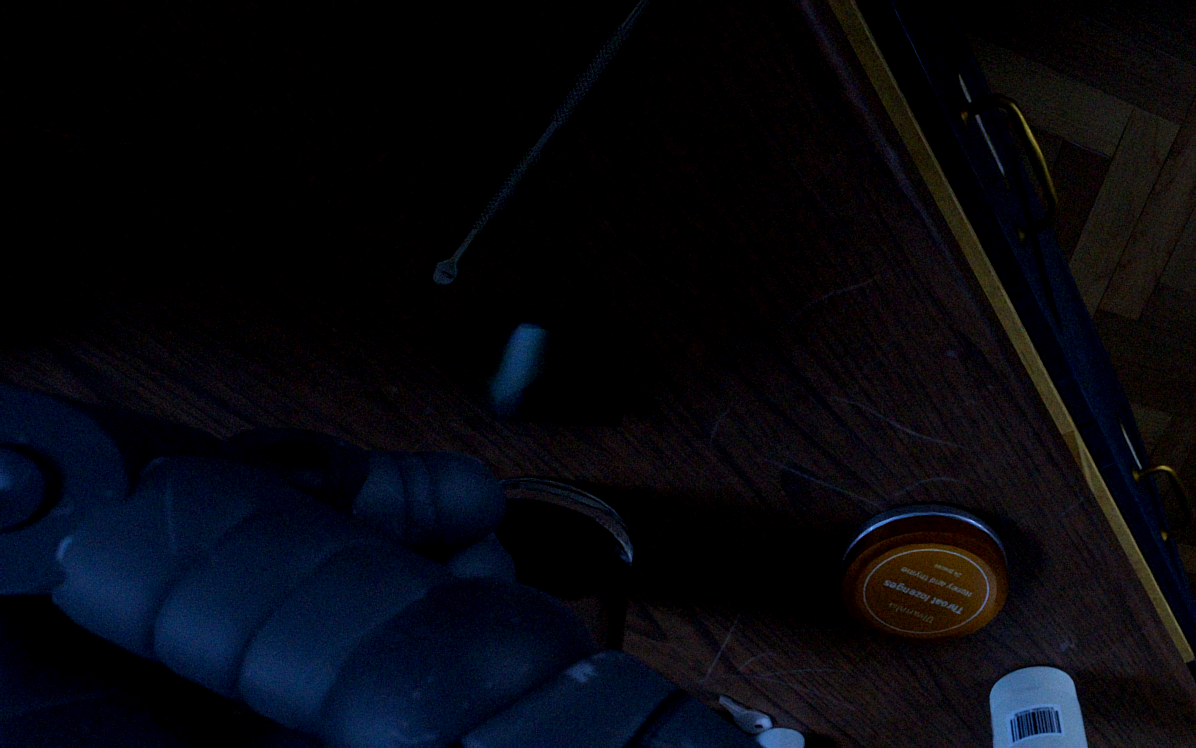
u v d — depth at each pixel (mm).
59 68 222
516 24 234
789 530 377
